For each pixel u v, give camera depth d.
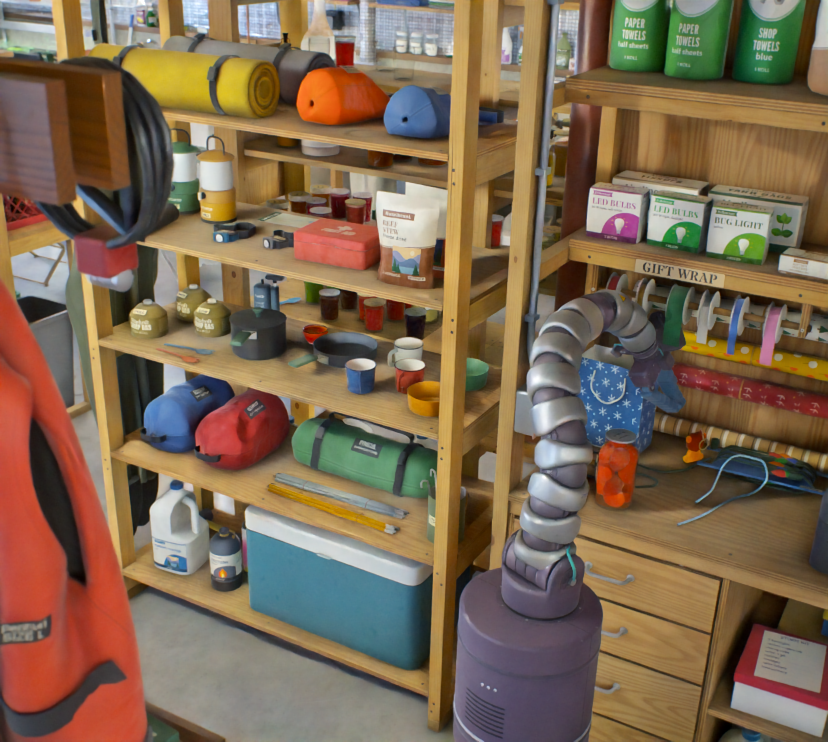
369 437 3.164
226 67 2.633
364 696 3.146
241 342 2.878
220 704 3.098
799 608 2.700
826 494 2.194
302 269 2.709
